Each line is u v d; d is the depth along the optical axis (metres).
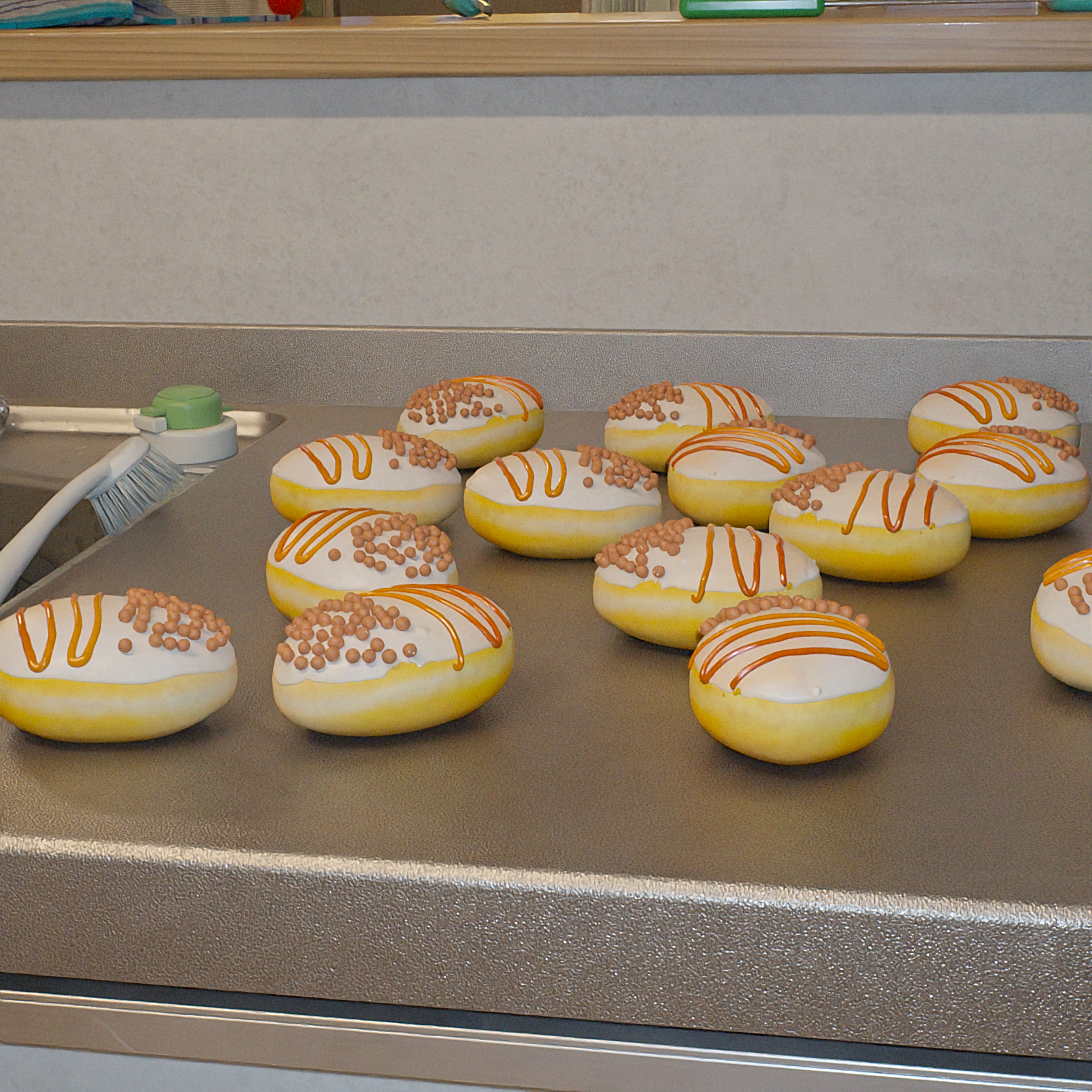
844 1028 0.543
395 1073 0.577
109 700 0.645
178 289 1.207
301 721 0.652
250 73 1.134
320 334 1.187
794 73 1.080
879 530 0.802
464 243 1.164
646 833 0.585
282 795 0.618
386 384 1.188
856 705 0.617
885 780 0.621
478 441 1.013
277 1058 0.583
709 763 0.637
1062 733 0.657
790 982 0.542
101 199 1.199
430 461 0.901
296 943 0.568
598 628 0.773
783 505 0.838
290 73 1.130
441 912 0.556
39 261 1.219
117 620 0.662
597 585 0.755
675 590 0.726
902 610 0.788
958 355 1.118
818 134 1.108
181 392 1.124
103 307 1.219
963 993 0.533
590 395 1.166
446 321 1.180
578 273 1.157
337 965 0.568
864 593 0.811
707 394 1.006
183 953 0.577
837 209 1.118
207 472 1.095
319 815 0.602
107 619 0.662
